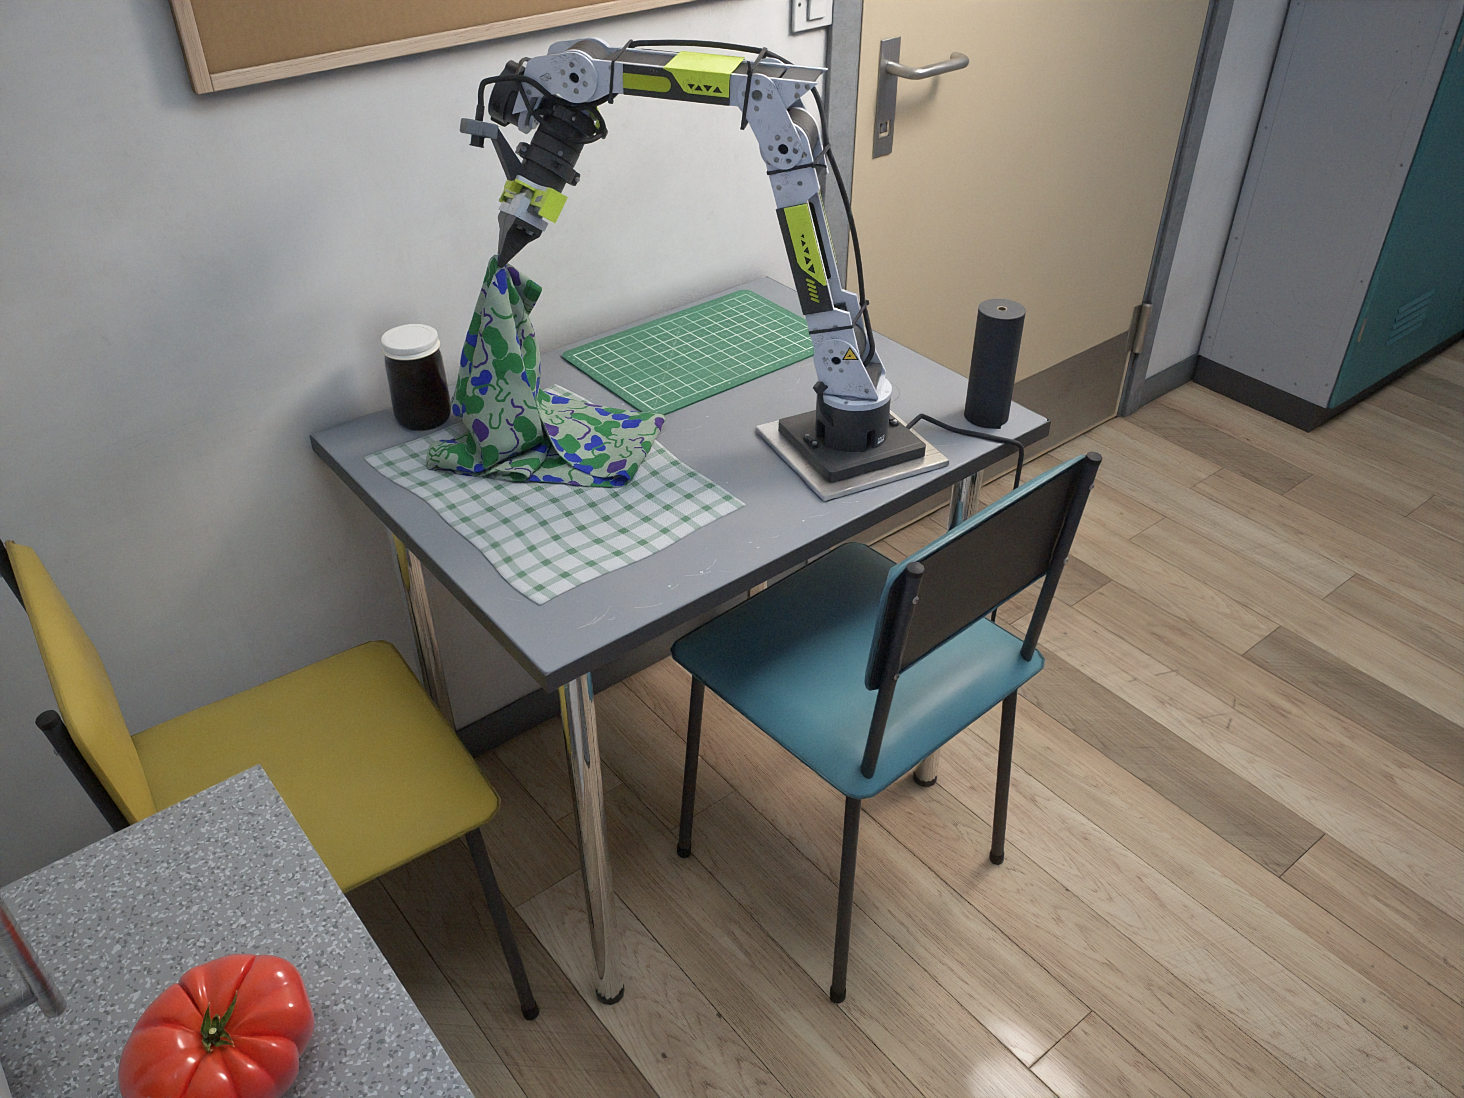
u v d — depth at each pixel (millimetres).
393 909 1841
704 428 1586
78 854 803
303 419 1571
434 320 1625
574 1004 1710
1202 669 2268
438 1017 1694
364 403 1618
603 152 1668
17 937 606
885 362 1731
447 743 1496
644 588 1315
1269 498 2725
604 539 1387
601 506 1440
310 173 1421
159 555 1533
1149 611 2405
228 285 1423
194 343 1430
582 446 1526
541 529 1403
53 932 754
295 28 1321
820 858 1916
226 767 1450
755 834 1955
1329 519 2658
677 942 1792
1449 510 2684
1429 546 2576
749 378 1687
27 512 1400
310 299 1497
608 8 1546
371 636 1820
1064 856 1917
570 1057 1646
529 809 1999
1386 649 2311
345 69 1389
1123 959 1765
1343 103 2583
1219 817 1979
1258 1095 1597
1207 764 2074
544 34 1526
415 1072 679
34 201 1250
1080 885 1872
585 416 1568
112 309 1352
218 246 1394
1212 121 2633
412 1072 679
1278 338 2917
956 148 2135
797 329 1809
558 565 1347
